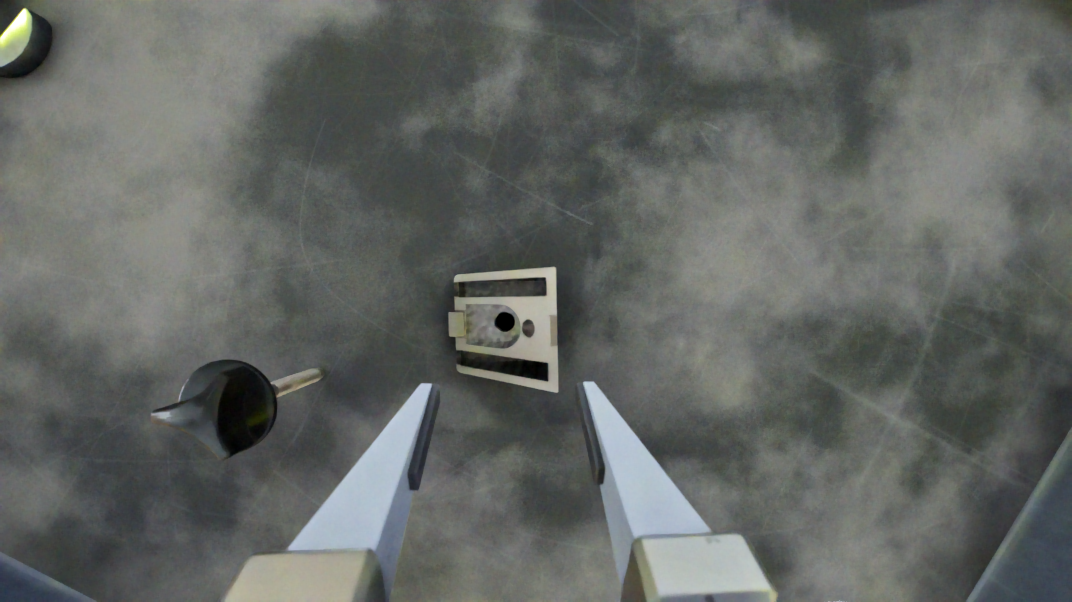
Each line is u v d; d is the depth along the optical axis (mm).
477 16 175
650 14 176
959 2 178
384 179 177
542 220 179
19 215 175
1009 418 186
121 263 176
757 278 182
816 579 188
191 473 180
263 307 178
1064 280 184
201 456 180
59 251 175
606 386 182
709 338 182
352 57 174
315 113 175
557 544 185
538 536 185
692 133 178
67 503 180
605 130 178
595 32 176
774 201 180
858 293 183
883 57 179
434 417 109
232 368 125
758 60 178
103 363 178
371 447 91
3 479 179
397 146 176
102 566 181
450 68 175
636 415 183
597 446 98
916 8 178
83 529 181
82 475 180
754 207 180
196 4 172
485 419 182
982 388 186
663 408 183
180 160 175
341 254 178
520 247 179
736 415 184
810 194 180
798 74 178
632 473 86
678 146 179
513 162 177
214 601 183
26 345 177
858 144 180
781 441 185
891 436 186
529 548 185
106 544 181
